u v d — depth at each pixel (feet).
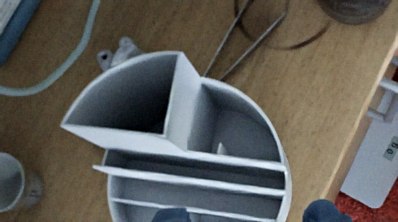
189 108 1.137
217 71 1.414
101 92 1.073
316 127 1.395
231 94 1.222
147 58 1.034
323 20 1.414
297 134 1.395
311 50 1.410
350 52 1.406
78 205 1.401
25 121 1.423
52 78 1.389
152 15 1.431
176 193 1.387
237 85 1.409
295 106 1.400
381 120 2.244
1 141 1.421
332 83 1.402
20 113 1.425
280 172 1.251
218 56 1.403
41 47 1.436
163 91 1.233
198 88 1.179
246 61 1.413
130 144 1.141
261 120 1.283
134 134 1.014
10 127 1.423
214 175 1.387
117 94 1.128
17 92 1.297
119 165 1.348
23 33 1.442
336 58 1.406
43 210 1.403
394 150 4.145
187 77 1.086
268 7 1.422
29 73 1.432
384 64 1.403
